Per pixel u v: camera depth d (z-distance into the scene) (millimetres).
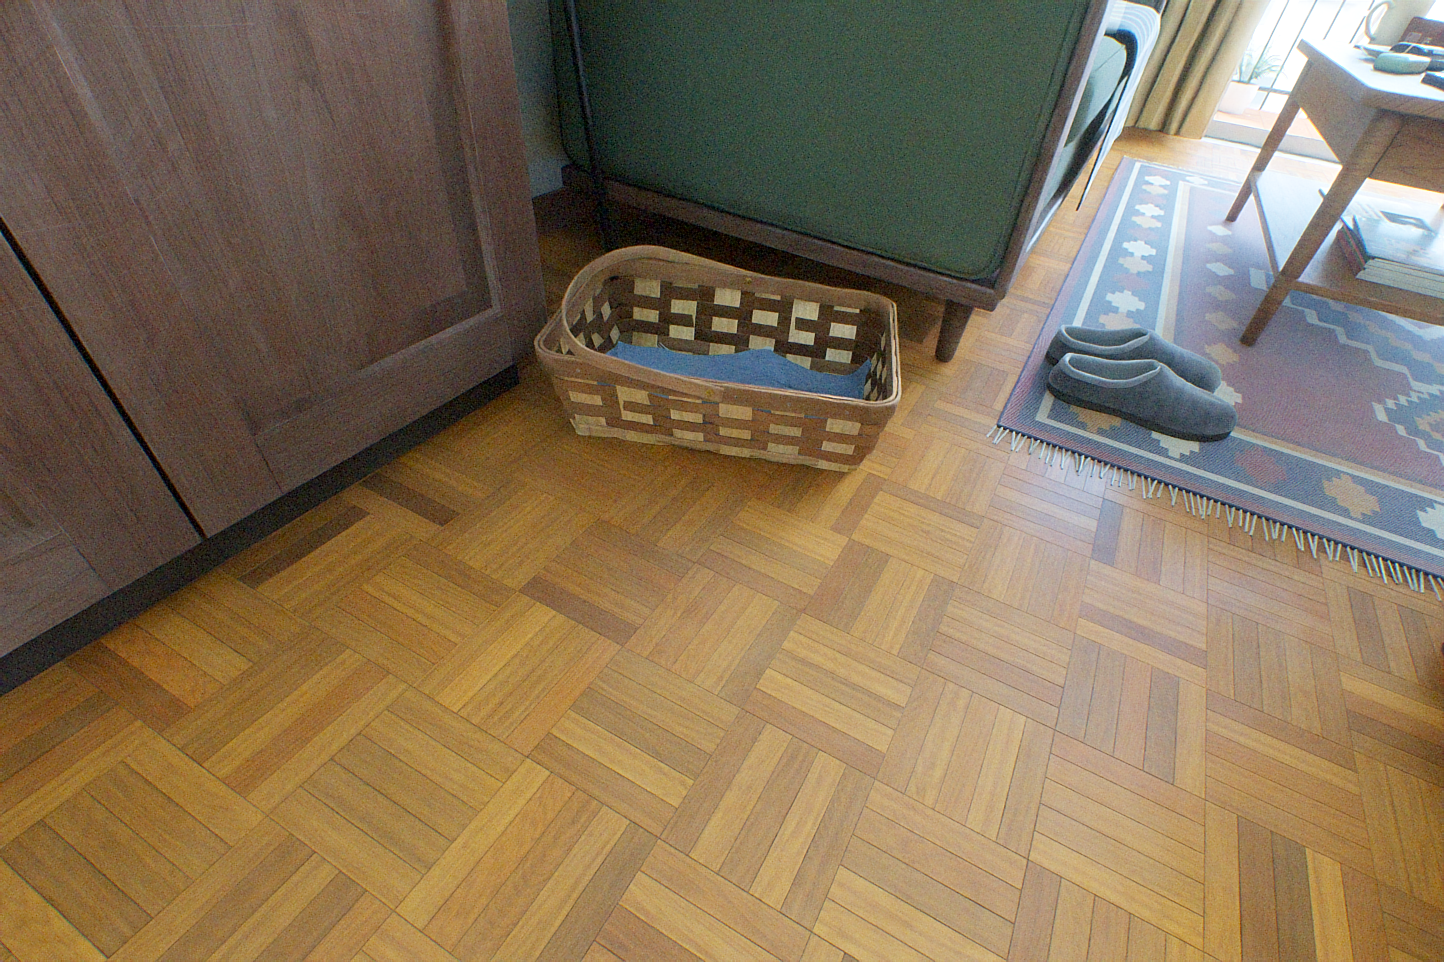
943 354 1112
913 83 864
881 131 914
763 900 489
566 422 897
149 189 475
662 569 719
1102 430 1002
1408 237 1299
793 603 702
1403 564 839
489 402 913
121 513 528
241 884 465
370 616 638
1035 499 872
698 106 1008
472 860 490
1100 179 2120
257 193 529
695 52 968
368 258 631
